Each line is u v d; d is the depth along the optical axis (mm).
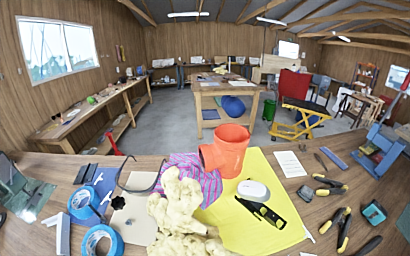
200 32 4157
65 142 778
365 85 2500
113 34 2189
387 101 1695
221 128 431
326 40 3950
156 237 259
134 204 339
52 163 447
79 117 975
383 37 1009
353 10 1576
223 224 290
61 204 282
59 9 786
